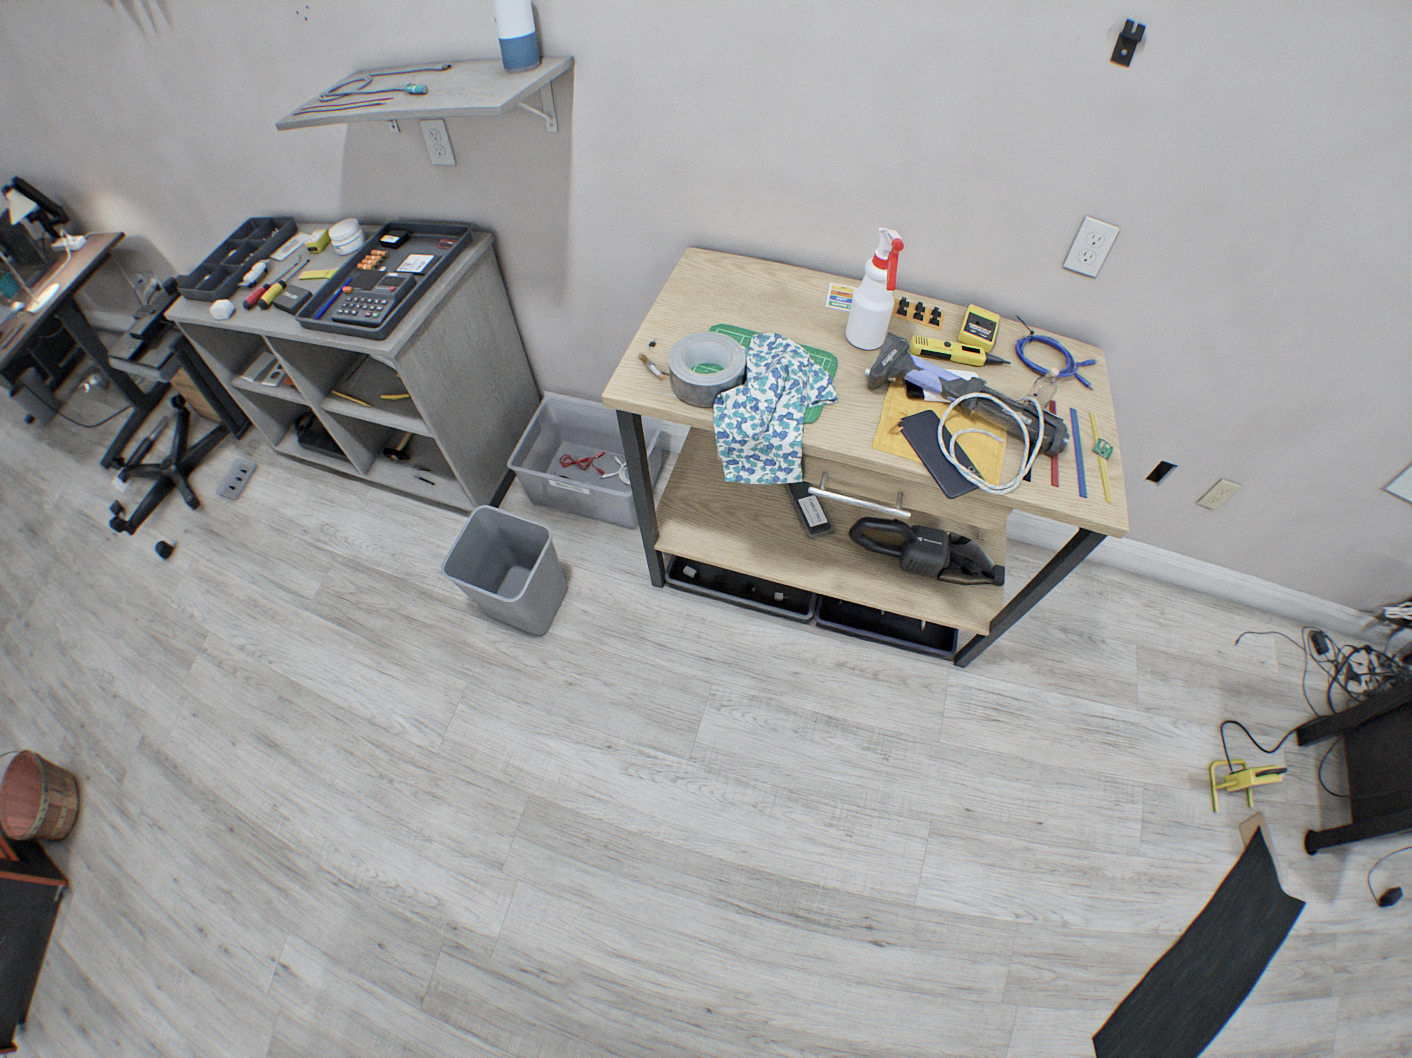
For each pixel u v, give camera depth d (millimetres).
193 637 1452
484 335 1403
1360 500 1085
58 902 934
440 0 825
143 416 1913
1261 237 762
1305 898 1070
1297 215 696
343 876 1160
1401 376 793
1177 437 1199
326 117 823
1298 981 942
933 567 1311
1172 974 1027
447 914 1143
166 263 1707
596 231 1238
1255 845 1173
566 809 1295
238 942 1021
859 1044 1018
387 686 1427
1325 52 471
